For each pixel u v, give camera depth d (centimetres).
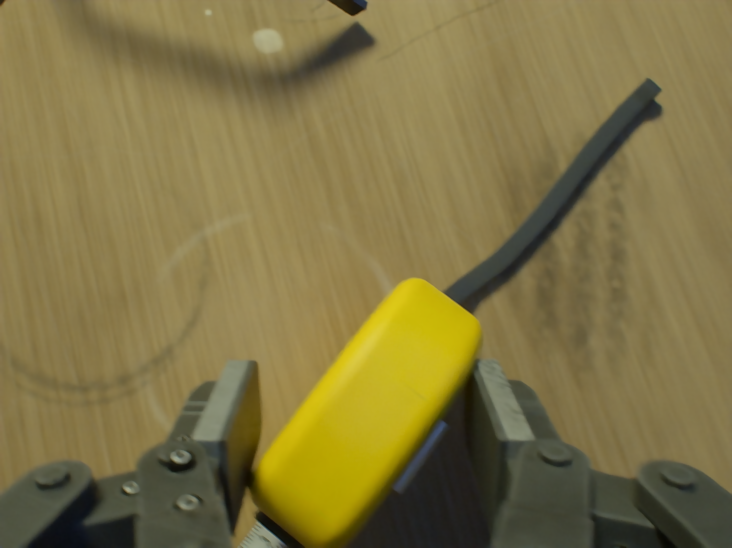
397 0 21.3
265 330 19.2
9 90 20.8
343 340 19.1
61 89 20.8
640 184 19.9
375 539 18.0
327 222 19.8
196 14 21.3
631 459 18.3
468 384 14.8
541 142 20.2
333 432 12.8
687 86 20.5
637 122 20.3
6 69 21.0
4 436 18.7
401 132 20.4
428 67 20.8
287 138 20.4
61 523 9.7
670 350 18.9
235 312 19.3
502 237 19.6
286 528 13.4
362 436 12.8
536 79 20.6
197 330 19.2
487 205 19.8
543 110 20.4
